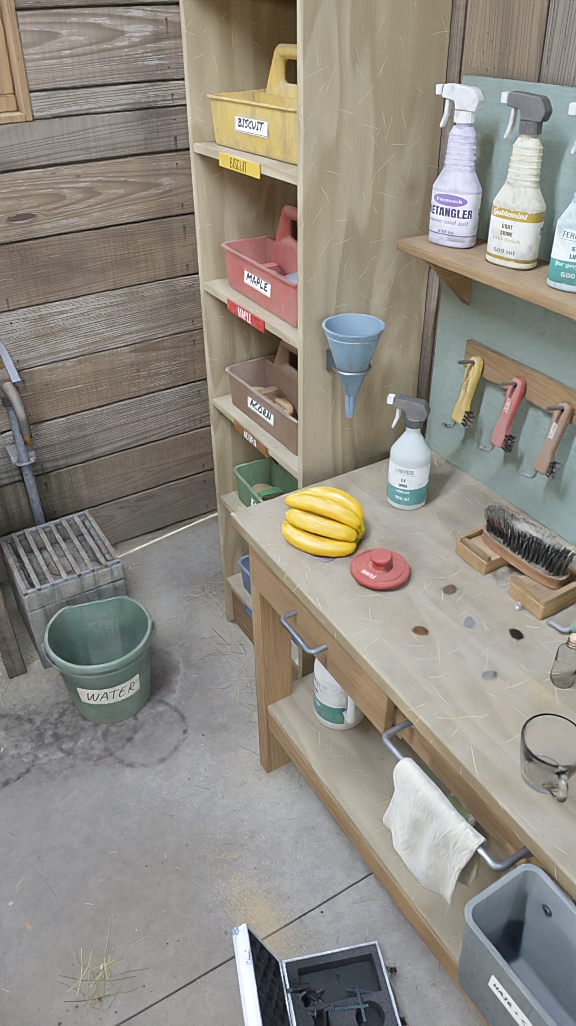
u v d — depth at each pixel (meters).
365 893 1.761
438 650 1.232
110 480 2.729
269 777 2.035
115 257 2.319
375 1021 1.513
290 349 1.859
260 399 1.840
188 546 2.891
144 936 1.680
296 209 1.648
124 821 1.926
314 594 1.350
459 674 1.188
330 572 1.401
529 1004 0.850
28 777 2.036
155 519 2.932
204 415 2.804
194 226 2.404
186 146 2.258
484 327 1.485
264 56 1.645
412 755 1.750
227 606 2.504
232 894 1.763
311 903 1.743
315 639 1.405
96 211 2.215
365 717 1.845
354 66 1.269
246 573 2.289
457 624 1.282
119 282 2.368
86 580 2.272
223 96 1.597
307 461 1.692
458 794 1.158
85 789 2.005
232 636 2.486
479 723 1.107
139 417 2.660
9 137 1.989
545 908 0.967
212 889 1.773
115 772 2.050
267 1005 1.404
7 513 2.569
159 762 2.078
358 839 1.616
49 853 1.850
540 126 1.136
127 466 2.738
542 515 1.508
